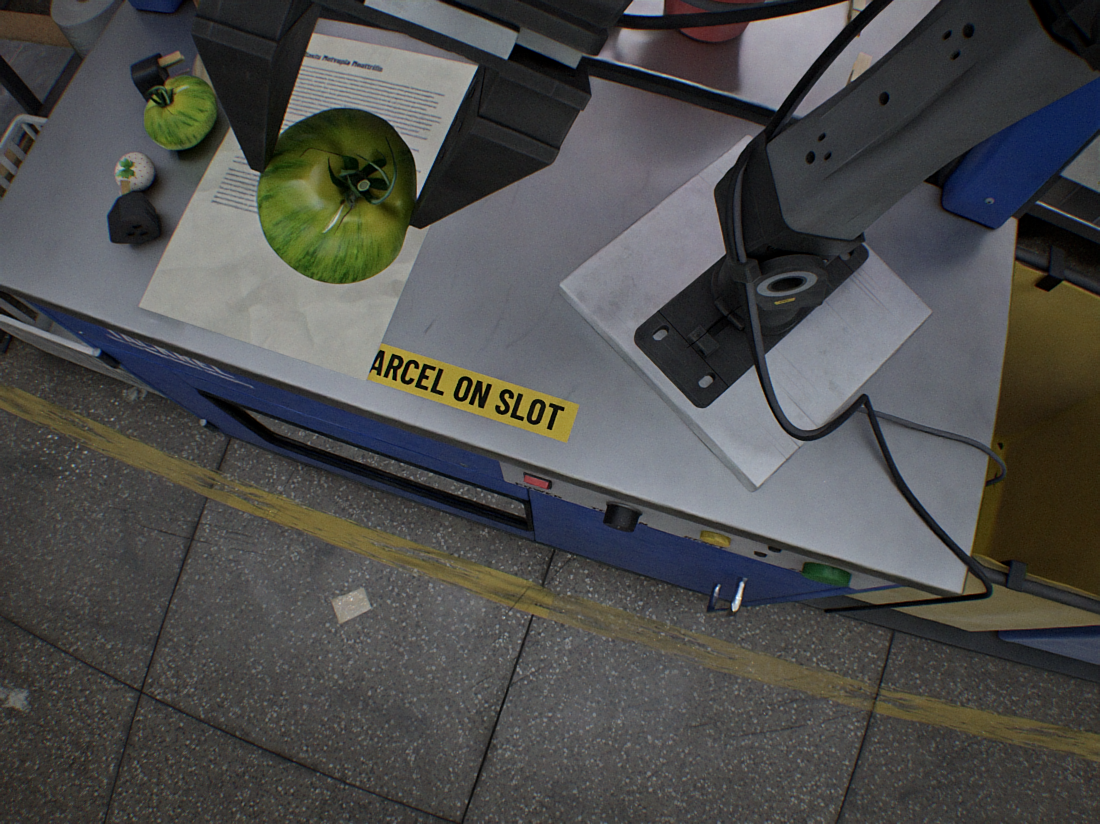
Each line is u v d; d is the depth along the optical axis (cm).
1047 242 150.1
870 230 63.6
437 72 67.2
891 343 59.1
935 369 60.5
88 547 133.1
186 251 62.8
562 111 21.5
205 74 65.7
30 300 64.1
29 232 63.6
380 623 130.7
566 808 122.9
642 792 123.6
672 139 65.6
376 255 29.8
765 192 44.5
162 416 139.6
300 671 128.4
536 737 126.0
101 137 66.1
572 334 61.0
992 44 29.6
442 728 126.3
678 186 64.4
